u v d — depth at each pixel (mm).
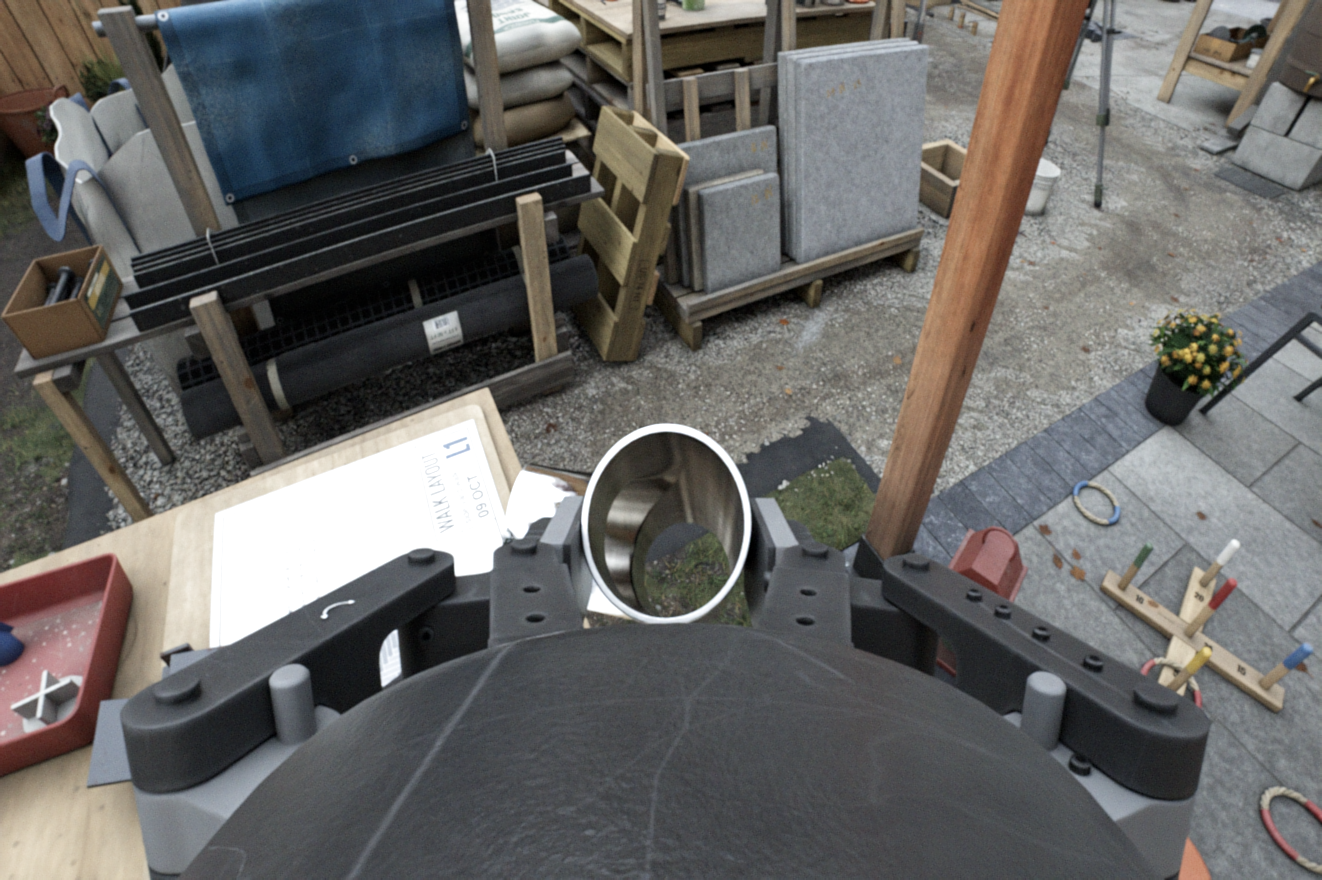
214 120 1433
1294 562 1653
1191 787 67
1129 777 69
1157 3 6722
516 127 2091
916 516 1450
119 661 500
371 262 1574
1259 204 3216
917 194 2440
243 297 1454
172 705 68
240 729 72
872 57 2095
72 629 513
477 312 1840
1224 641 1493
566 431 1951
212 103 1415
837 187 2241
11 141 3378
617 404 2027
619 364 2156
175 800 66
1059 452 1926
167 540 583
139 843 412
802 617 85
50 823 418
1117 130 3844
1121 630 1519
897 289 2489
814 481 1827
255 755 74
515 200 1691
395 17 1518
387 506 609
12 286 2478
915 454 1321
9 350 2191
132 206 1597
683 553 1669
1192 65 4111
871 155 2258
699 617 137
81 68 3413
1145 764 68
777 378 2120
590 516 146
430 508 609
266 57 1419
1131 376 2184
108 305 1400
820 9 2273
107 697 471
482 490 625
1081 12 828
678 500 219
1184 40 4083
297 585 548
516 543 120
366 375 1760
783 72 2060
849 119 2151
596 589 185
